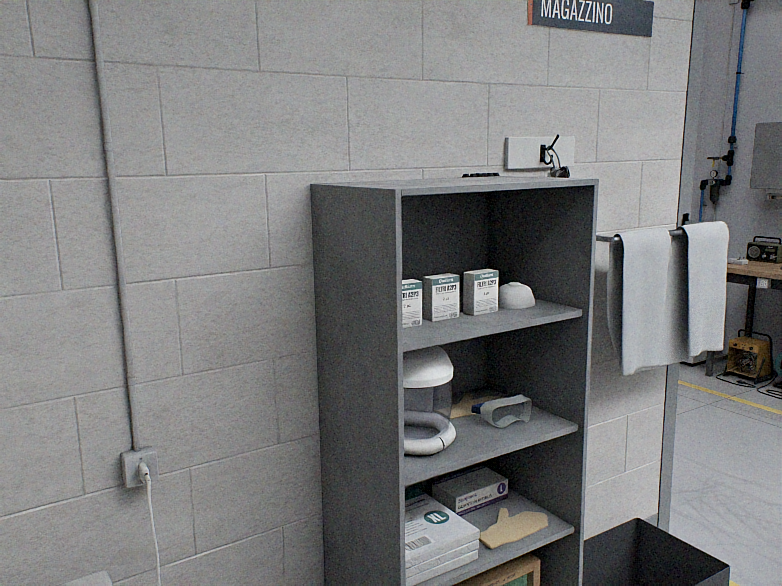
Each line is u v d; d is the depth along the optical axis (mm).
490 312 1886
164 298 1677
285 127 1775
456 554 1830
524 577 2091
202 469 1803
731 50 5600
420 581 1777
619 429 2736
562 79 2270
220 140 1689
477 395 2215
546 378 2060
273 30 1718
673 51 2543
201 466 1800
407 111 1966
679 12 2525
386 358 1602
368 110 1898
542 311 1888
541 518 2059
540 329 2056
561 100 2283
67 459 1617
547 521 2054
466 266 2166
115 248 1582
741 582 2909
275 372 1874
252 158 1740
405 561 1737
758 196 5549
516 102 2180
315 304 1893
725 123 5707
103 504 1679
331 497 1955
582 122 2352
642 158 2549
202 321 1738
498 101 2140
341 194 1691
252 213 1763
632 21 2396
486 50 2083
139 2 1545
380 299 1593
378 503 1721
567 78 2282
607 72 2378
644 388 2781
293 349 1891
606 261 2535
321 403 1937
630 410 2754
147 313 1661
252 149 1737
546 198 1972
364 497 1782
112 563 1715
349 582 1920
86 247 1565
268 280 1817
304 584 2036
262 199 1772
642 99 2496
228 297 1765
